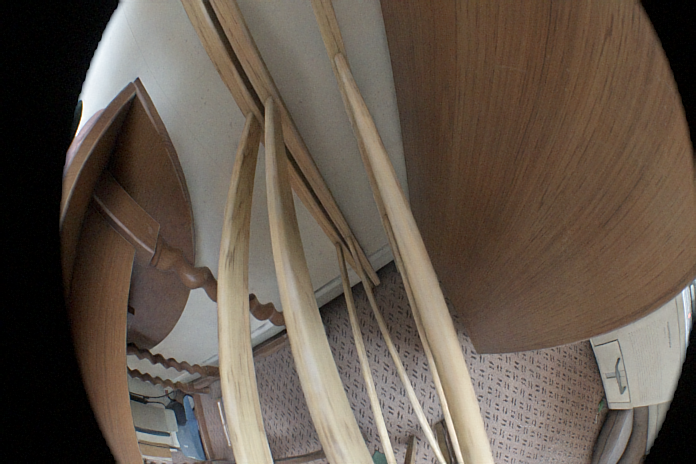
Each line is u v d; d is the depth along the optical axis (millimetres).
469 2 87
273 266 462
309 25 184
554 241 113
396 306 654
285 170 140
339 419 65
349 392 574
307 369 69
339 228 394
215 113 190
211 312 443
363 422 527
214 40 104
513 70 90
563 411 360
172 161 152
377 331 635
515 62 85
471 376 517
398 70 242
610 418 203
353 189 427
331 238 407
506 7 66
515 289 191
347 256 480
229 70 135
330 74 246
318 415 61
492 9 76
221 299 91
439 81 174
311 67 226
